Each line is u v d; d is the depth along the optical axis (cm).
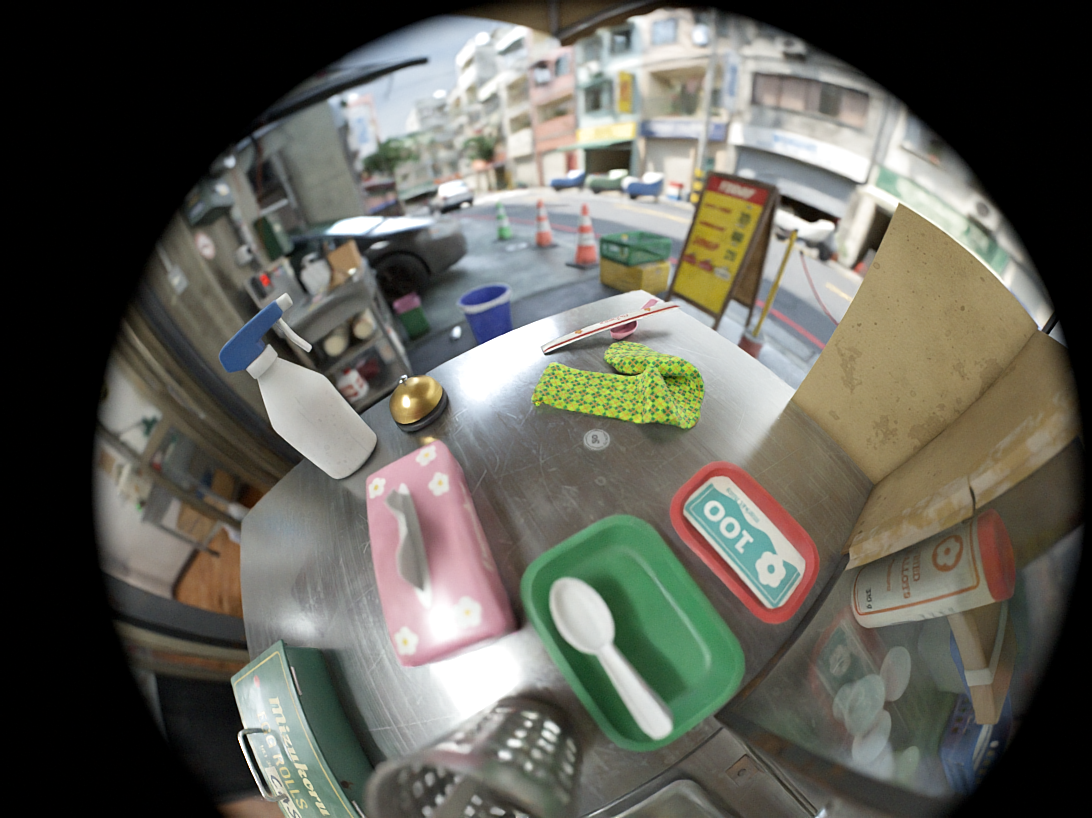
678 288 155.3
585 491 27.8
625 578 23.4
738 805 12.0
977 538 6.8
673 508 25.0
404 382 28.7
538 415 32.6
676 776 14.6
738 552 23.6
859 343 20.5
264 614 19.2
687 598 21.0
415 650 15.2
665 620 21.5
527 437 31.1
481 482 28.5
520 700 17.5
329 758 9.6
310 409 19.9
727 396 34.1
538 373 36.4
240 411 64.3
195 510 65.1
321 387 20.4
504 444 30.7
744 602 20.6
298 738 9.2
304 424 20.0
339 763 10.1
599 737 17.0
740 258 112.1
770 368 155.3
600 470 28.9
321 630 19.8
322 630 19.8
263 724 8.4
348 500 27.6
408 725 16.4
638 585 23.1
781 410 33.2
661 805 13.1
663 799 13.4
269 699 10.2
